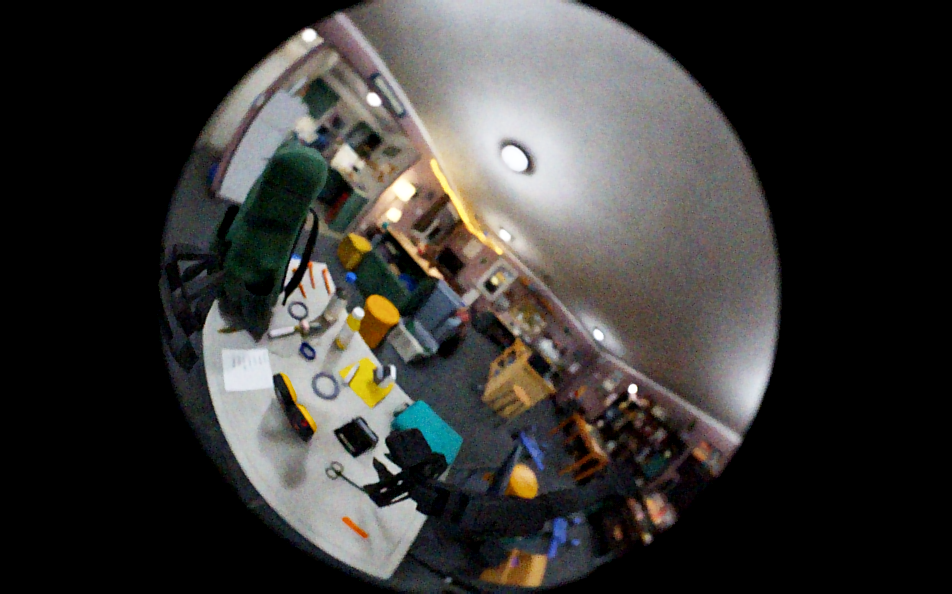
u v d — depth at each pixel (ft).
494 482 1.101
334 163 6.831
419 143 6.243
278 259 0.628
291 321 0.966
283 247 0.641
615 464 0.286
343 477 0.336
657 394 4.069
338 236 7.434
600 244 4.395
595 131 1.426
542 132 2.479
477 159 5.836
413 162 7.364
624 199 2.249
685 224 0.953
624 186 1.977
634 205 2.087
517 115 2.379
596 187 2.767
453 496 0.255
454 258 17.267
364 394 1.172
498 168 5.493
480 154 5.316
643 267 3.022
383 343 5.044
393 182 7.563
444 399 4.984
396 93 2.755
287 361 0.698
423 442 0.459
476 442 3.935
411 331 6.132
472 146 5.068
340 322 1.610
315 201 7.175
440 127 4.765
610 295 5.953
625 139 1.032
